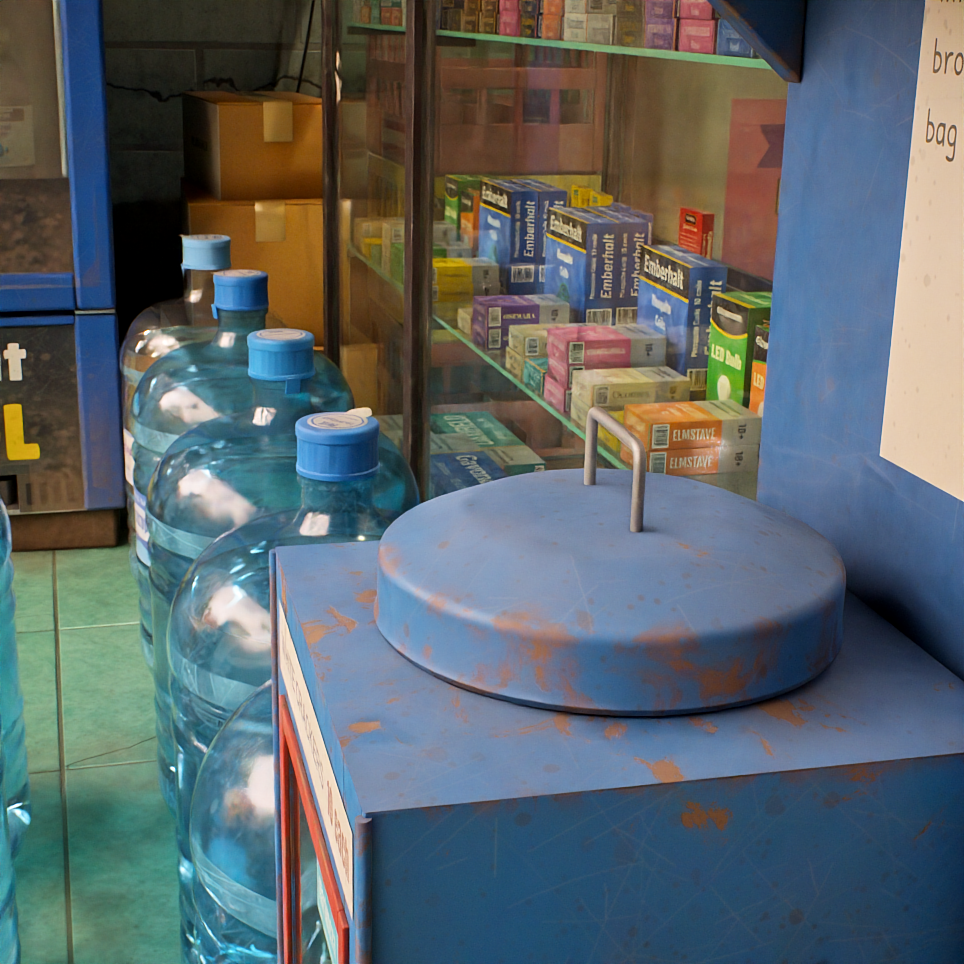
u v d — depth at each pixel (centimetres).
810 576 58.5
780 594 56.6
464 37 152.7
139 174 278.8
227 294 177.8
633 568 56.2
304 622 63.9
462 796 50.1
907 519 64.5
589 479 64.5
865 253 66.6
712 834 52.5
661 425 112.7
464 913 51.1
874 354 66.3
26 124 231.0
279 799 76.4
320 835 59.6
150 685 187.3
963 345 59.7
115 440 225.6
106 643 199.1
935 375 61.7
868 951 55.6
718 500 63.3
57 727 176.0
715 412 115.8
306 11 278.3
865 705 56.8
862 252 66.8
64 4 206.0
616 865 51.9
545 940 52.1
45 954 134.2
